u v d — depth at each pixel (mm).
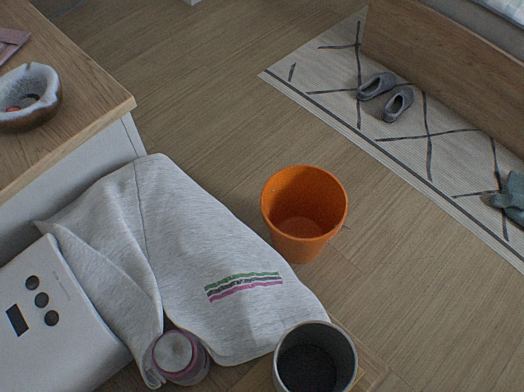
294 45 1950
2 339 399
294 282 518
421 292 1288
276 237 1186
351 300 1280
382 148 1597
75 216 579
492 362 1151
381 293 1290
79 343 405
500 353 1165
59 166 557
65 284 437
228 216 582
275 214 1353
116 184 582
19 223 558
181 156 1590
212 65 1875
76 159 575
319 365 459
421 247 1374
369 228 1416
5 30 670
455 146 1605
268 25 2043
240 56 1907
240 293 486
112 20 2115
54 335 405
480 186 1500
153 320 444
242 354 476
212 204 586
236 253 521
